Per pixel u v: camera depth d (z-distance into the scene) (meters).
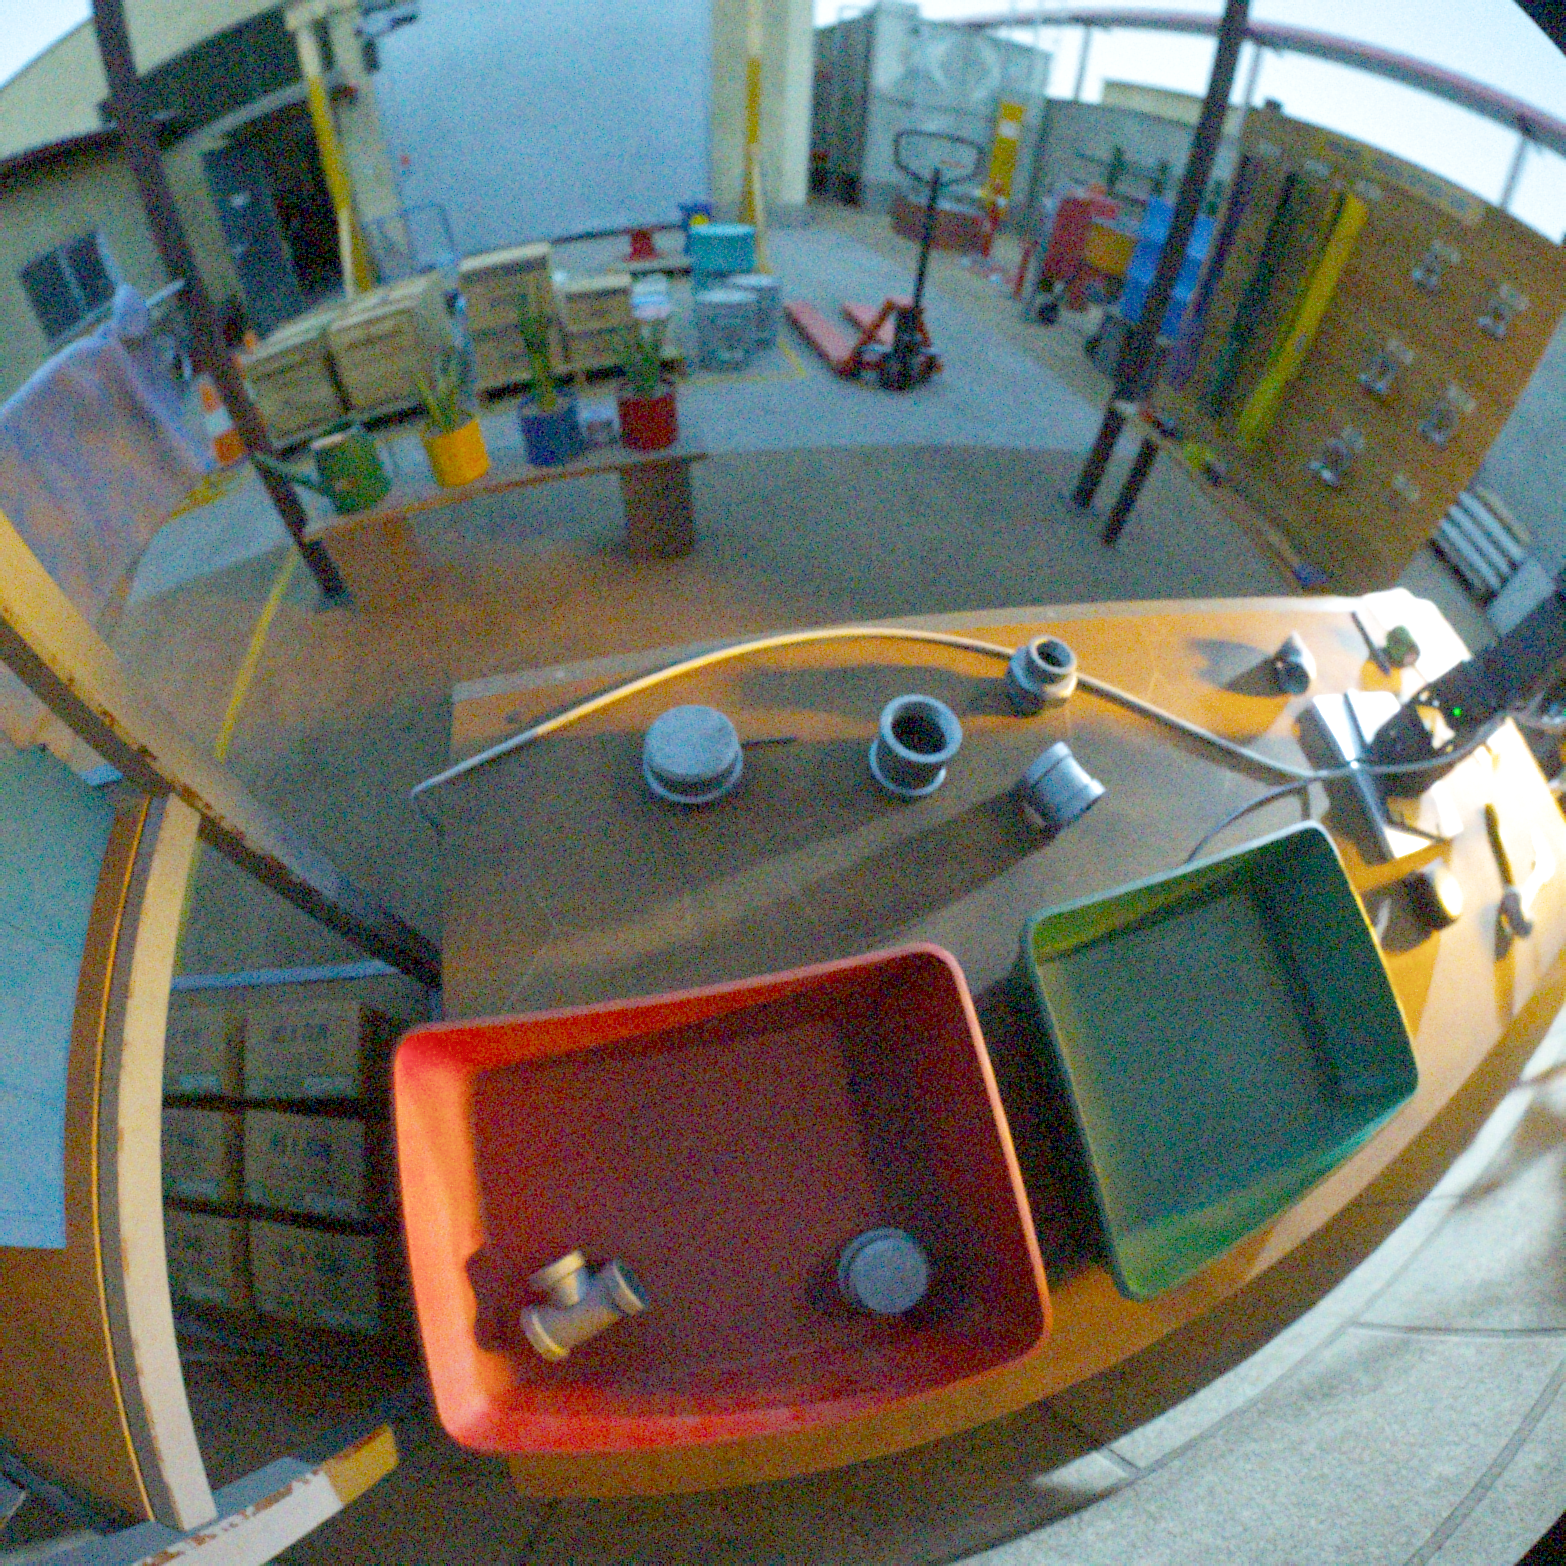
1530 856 0.414
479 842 0.438
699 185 4.509
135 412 0.735
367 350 2.081
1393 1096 0.262
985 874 0.428
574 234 4.718
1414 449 0.727
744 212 3.488
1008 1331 0.232
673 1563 0.200
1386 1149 0.284
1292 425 1.045
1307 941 0.371
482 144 3.647
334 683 1.593
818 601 1.743
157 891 0.229
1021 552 1.908
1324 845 0.359
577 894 0.419
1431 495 0.724
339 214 2.679
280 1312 0.342
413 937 0.531
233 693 1.584
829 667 0.527
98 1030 0.181
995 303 3.666
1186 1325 0.339
